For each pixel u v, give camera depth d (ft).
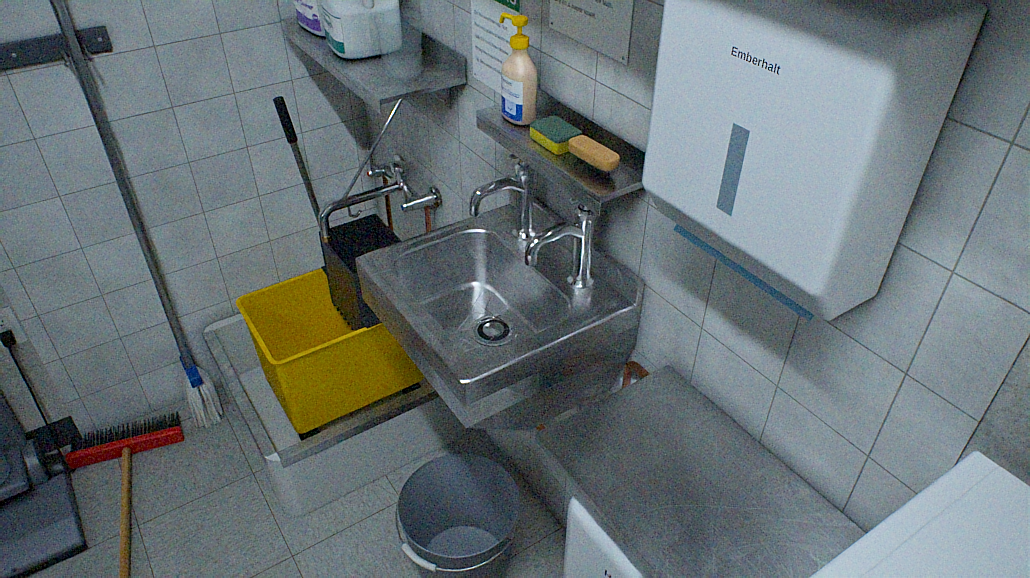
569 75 4.097
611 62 3.761
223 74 6.073
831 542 3.329
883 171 2.356
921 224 2.641
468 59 4.987
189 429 7.220
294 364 6.115
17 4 5.072
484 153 5.252
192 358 7.091
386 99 4.819
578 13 3.837
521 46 4.041
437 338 4.005
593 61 3.880
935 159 2.518
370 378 6.724
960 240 2.541
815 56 2.278
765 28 2.396
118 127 5.838
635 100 3.706
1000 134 2.316
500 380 3.874
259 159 6.630
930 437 2.914
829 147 2.346
